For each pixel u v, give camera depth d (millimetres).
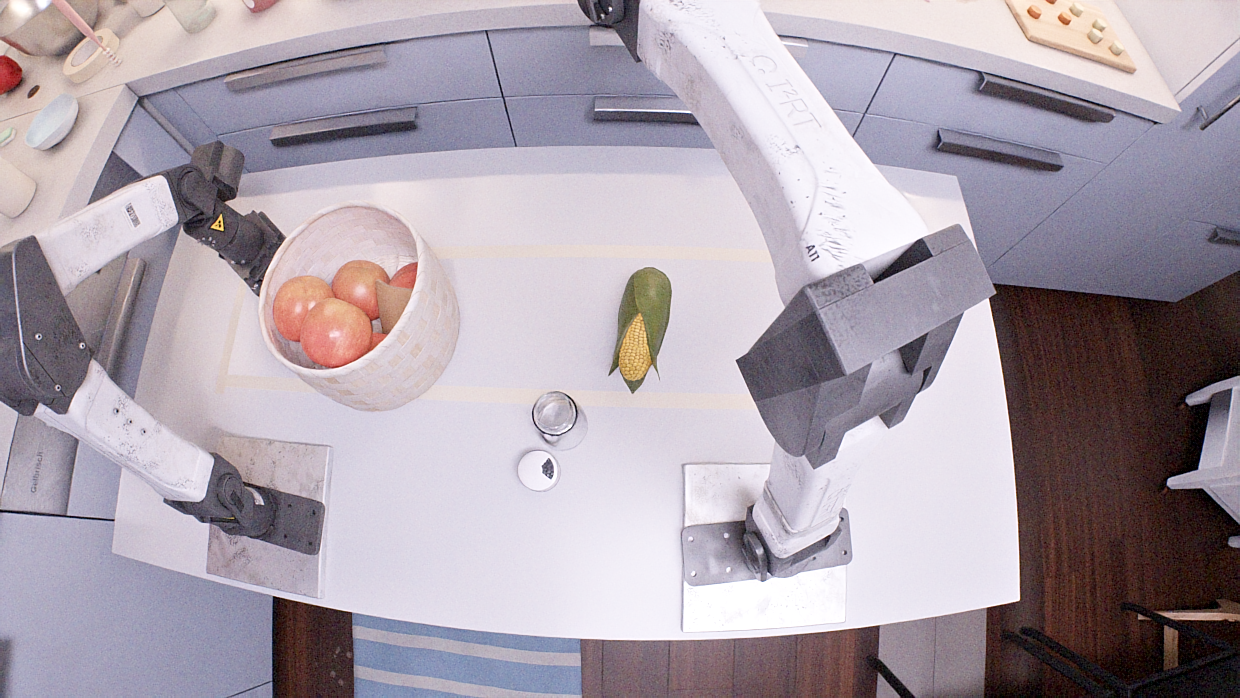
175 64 624
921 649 1172
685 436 651
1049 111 711
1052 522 1259
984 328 692
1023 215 1026
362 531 612
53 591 519
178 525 603
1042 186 913
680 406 662
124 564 668
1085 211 967
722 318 696
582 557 607
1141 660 1102
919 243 210
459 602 589
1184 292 1284
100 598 604
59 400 287
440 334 612
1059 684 1106
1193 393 1289
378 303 626
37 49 609
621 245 728
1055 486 1292
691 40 241
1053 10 644
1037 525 1259
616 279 713
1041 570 1218
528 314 699
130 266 698
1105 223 997
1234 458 1009
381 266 720
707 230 735
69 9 515
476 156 778
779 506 412
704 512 608
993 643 1162
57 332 281
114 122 618
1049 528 1255
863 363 194
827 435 260
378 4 632
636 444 648
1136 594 1170
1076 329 1447
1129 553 1213
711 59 236
